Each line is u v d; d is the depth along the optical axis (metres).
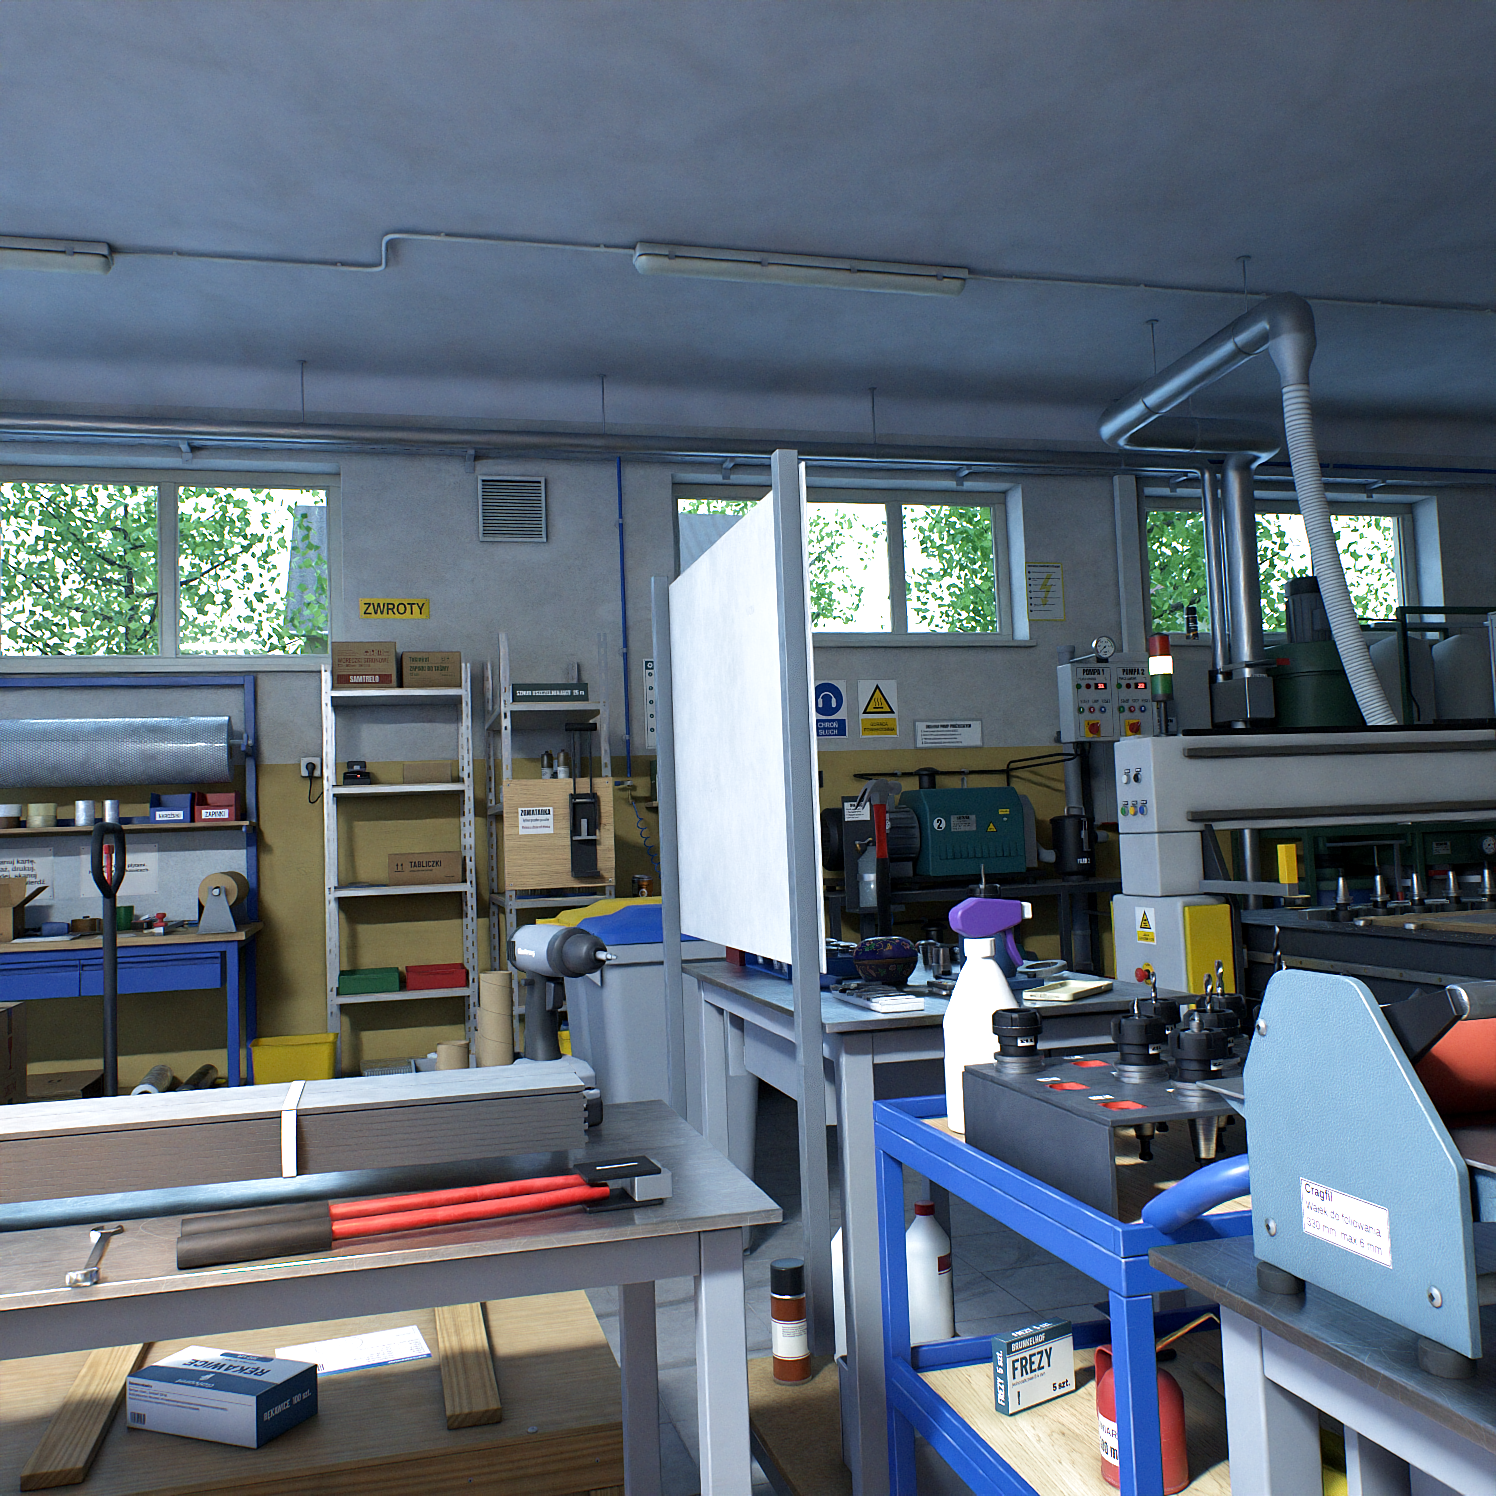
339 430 5.923
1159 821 3.788
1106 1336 1.634
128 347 5.703
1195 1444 1.354
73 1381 1.990
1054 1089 1.277
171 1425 1.792
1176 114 4.148
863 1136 1.724
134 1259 1.154
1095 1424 1.408
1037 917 6.821
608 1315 3.309
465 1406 1.797
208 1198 1.350
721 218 4.726
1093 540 7.062
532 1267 1.206
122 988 5.040
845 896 5.933
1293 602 6.882
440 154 4.215
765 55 3.748
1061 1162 1.215
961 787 6.426
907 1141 1.489
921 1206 2.452
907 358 6.207
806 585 1.734
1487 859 6.776
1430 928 3.299
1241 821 3.853
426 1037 6.041
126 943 5.028
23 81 3.733
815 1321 1.676
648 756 6.388
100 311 5.317
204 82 3.772
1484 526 7.689
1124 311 5.737
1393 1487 0.803
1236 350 5.204
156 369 5.918
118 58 3.643
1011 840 6.232
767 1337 3.123
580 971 1.569
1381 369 6.623
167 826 5.493
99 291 5.130
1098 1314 3.187
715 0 3.493
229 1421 1.756
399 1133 1.328
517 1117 1.357
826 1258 1.685
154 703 5.865
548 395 6.375
